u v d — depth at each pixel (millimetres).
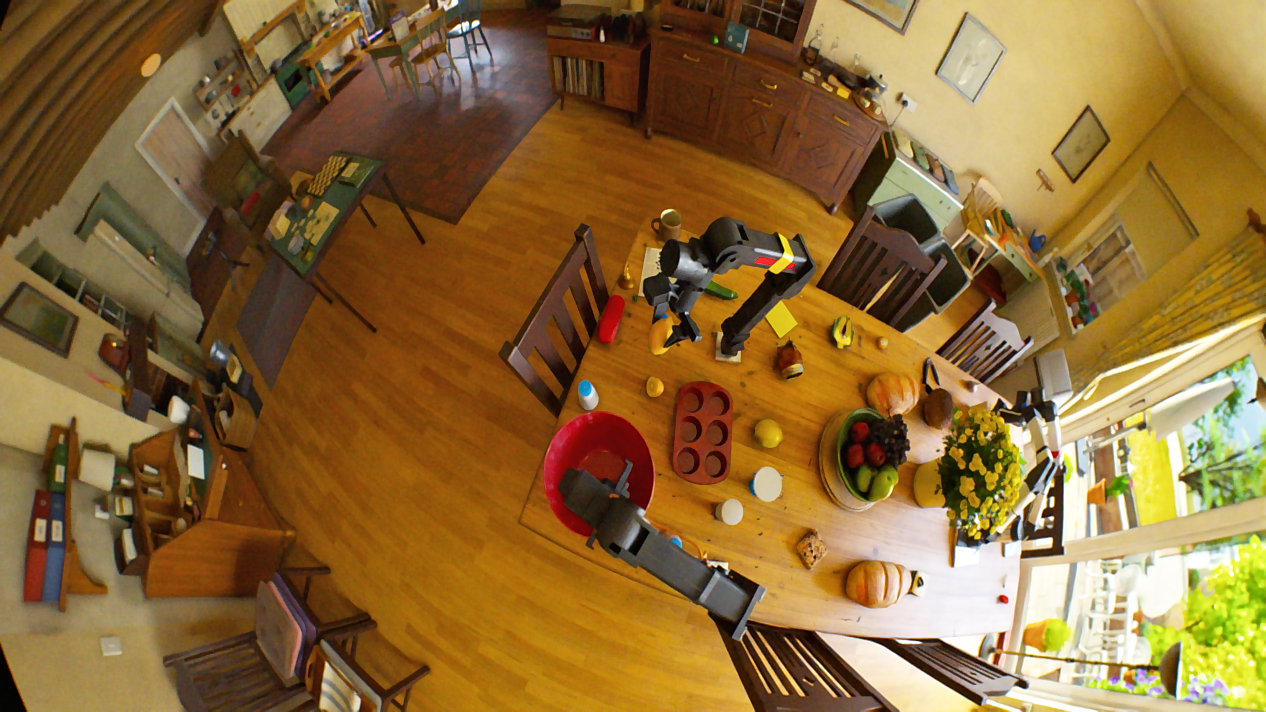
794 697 492
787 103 1924
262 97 2376
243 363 1513
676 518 881
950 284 1342
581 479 487
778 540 867
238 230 1512
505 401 1717
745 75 1889
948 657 680
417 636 1152
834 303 1203
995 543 823
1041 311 1661
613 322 1056
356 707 586
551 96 2847
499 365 1791
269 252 1974
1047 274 1652
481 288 1970
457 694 1059
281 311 1749
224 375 1416
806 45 1871
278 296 1797
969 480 621
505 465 1589
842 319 1101
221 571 527
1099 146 730
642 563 412
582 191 2334
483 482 1541
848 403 1047
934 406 966
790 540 867
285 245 1185
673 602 1397
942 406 937
